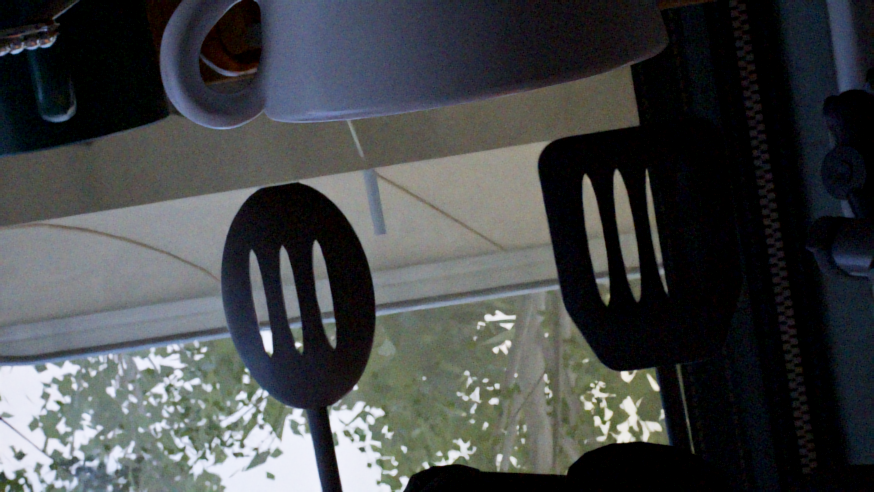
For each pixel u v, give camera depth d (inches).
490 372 1505.81
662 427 1462.64
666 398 35.54
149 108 29.96
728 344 39.74
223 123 13.22
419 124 166.93
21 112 29.08
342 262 36.03
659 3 35.48
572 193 35.05
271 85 13.15
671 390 35.46
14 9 28.88
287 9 12.88
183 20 13.09
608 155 34.90
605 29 12.66
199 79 13.20
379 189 180.17
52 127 29.12
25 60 28.97
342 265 36.02
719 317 34.91
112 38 29.46
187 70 13.11
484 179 187.89
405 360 1392.16
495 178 188.95
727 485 8.01
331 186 174.30
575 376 1365.01
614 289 35.11
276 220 36.02
